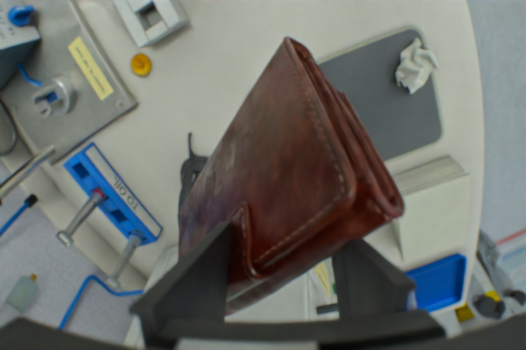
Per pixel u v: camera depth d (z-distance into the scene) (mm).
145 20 218
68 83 254
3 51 181
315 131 84
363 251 67
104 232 420
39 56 241
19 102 276
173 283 51
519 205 1373
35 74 253
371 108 263
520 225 1473
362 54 234
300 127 92
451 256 380
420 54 213
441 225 292
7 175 301
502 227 1493
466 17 197
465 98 245
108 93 266
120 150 322
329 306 244
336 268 98
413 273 394
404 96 251
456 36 211
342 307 86
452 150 282
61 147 312
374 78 245
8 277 257
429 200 272
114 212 355
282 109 107
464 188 259
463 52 218
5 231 262
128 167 336
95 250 401
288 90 106
